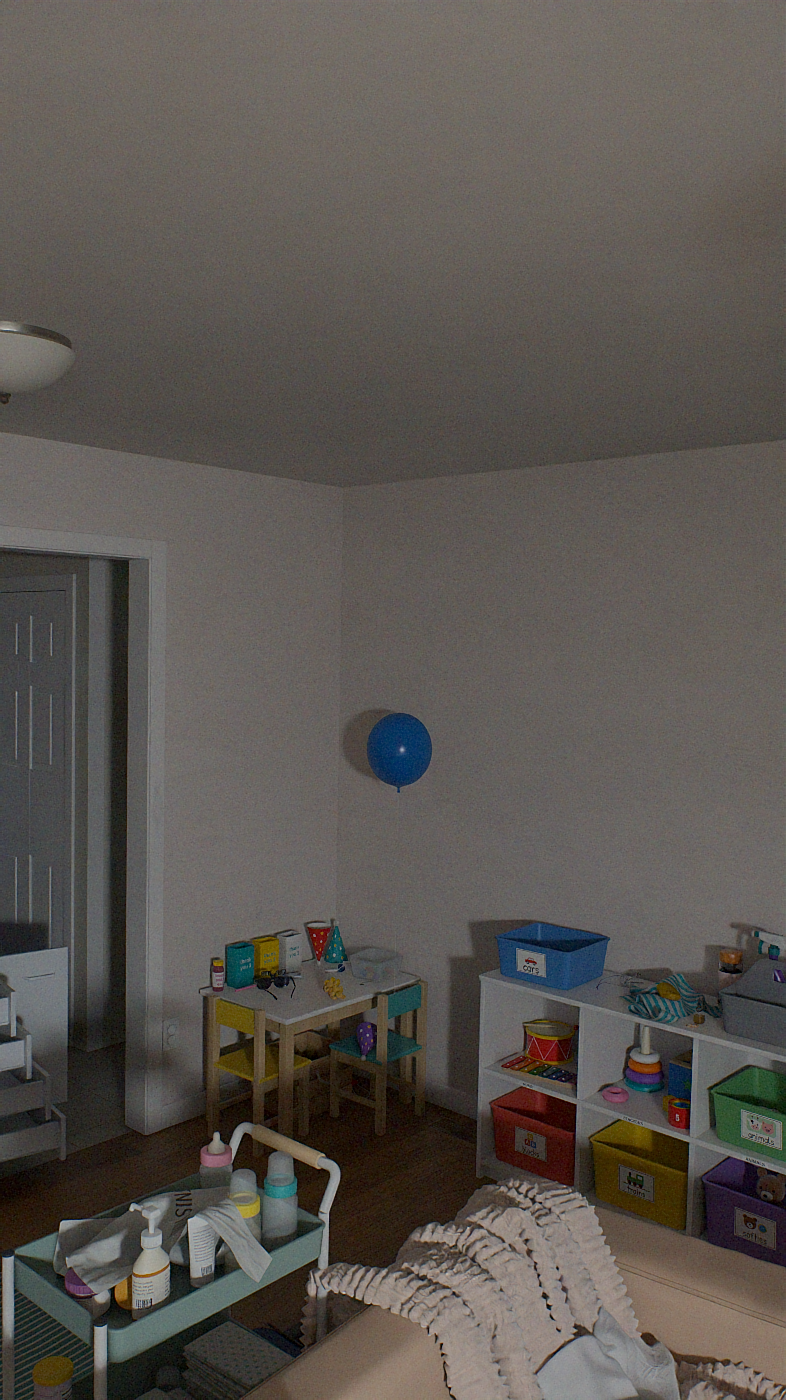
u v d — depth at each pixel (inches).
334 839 187.01
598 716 153.03
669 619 145.52
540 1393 73.43
